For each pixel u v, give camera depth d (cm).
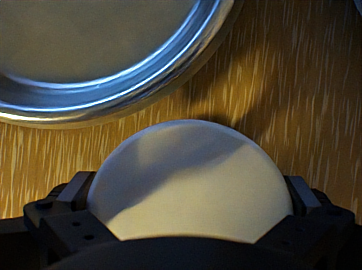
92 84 20.6
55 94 20.3
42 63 20.8
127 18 20.6
